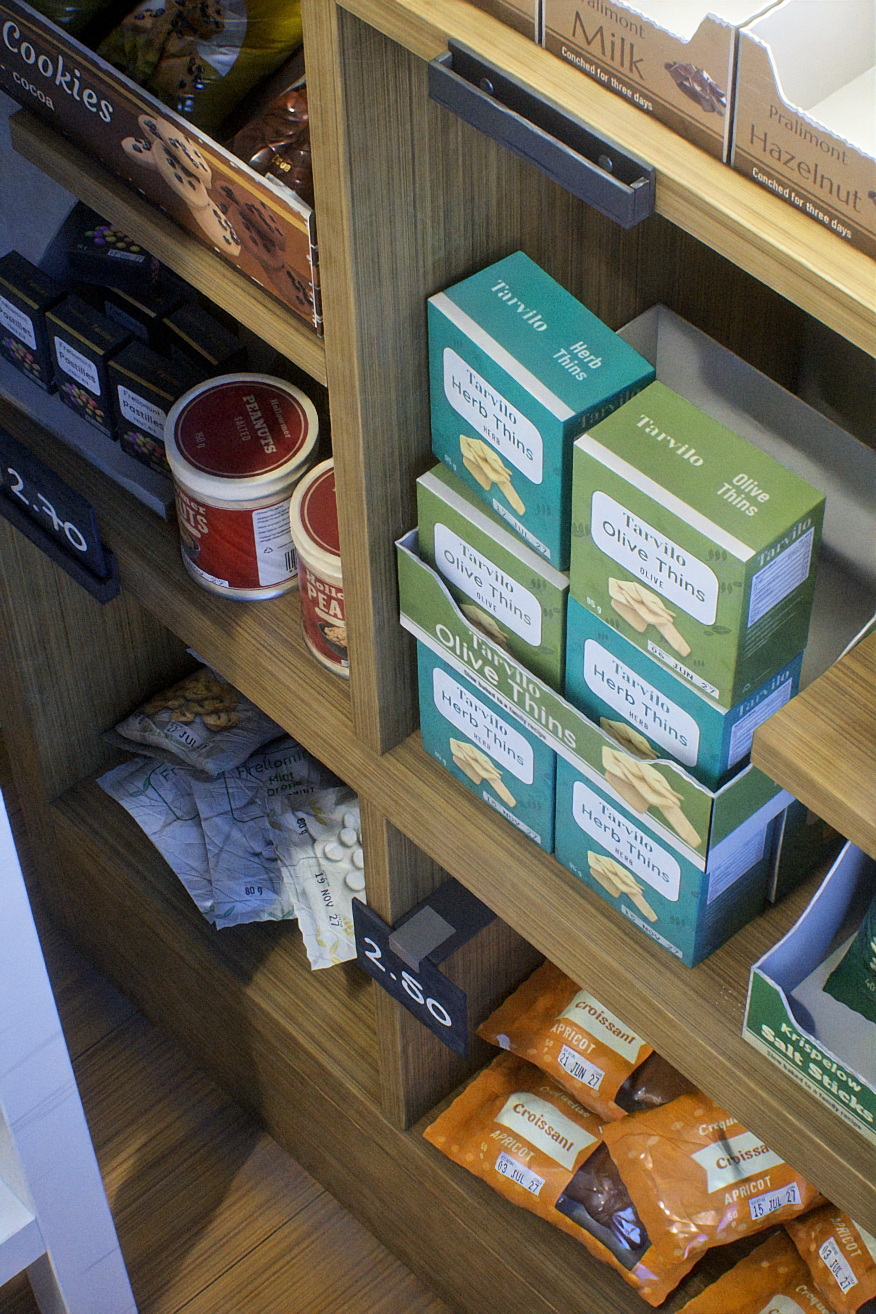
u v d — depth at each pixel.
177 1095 1.818
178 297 1.411
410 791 1.294
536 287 1.107
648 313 1.236
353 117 1.004
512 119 0.891
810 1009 1.207
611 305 1.215
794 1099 1.182
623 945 1.236
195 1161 1.785
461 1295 1.679
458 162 1.068
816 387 1.386
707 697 1.087
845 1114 1.171
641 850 1.192
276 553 1.346
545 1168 1.525
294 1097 1.705
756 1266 1.508
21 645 1.632
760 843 1.193
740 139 0.854
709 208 0.859
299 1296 1.721
